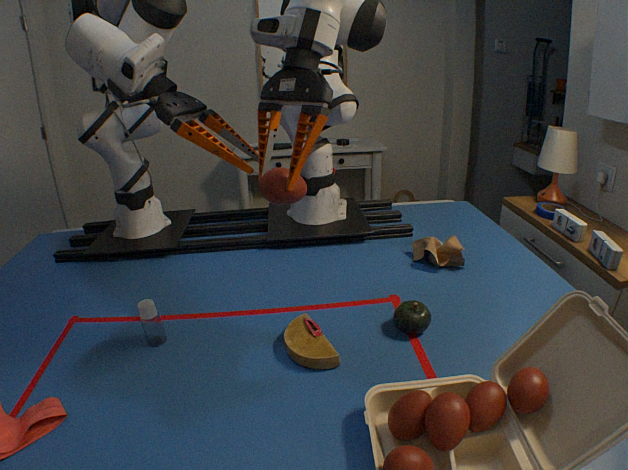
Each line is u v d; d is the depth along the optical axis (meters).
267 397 0.555
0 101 1.524
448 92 2.256
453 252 0.887
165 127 2.250
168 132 2.266
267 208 1.231
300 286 0.849
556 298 0.744
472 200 2.683
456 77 2.144
